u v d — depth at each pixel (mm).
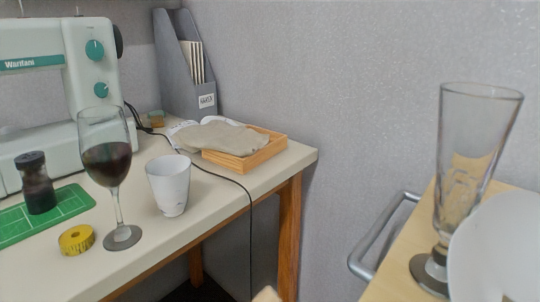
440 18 553
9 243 449
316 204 882
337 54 722
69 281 390
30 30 569
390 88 651
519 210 281
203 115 993
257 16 874
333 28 713
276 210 1016
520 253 278
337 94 748
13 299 361
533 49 469
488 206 275
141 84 1077
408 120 639
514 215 281
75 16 647
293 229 855
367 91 690
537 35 462
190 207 551
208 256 1456
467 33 529
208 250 1441
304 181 895
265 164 717
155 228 494
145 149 796
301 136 862
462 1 523
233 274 1325
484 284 261
